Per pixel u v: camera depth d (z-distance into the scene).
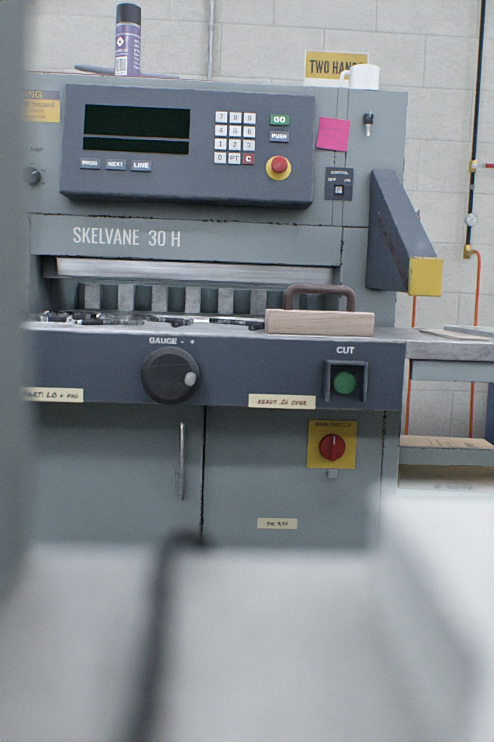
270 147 1.712
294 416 1.588
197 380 1.240
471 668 0.116
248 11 2.787
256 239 1.799
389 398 1.296
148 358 1.232
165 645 0.150
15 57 0.181
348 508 1.617
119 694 0.145
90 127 1.692
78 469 1.560
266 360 1.278
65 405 1.544
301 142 1.717
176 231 1.787
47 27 2.758
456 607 0.124
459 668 0.122
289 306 1.322
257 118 1.718
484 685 0.110
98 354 1.263
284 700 0.145
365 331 1.333
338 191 1.803
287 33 2.803
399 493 0.193
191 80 1.750
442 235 2.919
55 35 2.763
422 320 2.953
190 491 1.577
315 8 2.798
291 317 1.312
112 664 0.157
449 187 2.899
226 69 2.807
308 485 1.607
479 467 1.984
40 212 1.767
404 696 0.148
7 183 0.179
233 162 1.698
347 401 1.293
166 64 2.795
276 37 2.803
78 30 2.765
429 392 2.988
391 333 1.514
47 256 1.889
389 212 1.588
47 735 0.131
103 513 1.574
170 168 1.693
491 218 2.920
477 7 2.826
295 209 1.795
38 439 1.549
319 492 1.610
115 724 0.135
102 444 1.557
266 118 1.719
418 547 0.151
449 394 2.993
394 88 2.845
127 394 1.273
